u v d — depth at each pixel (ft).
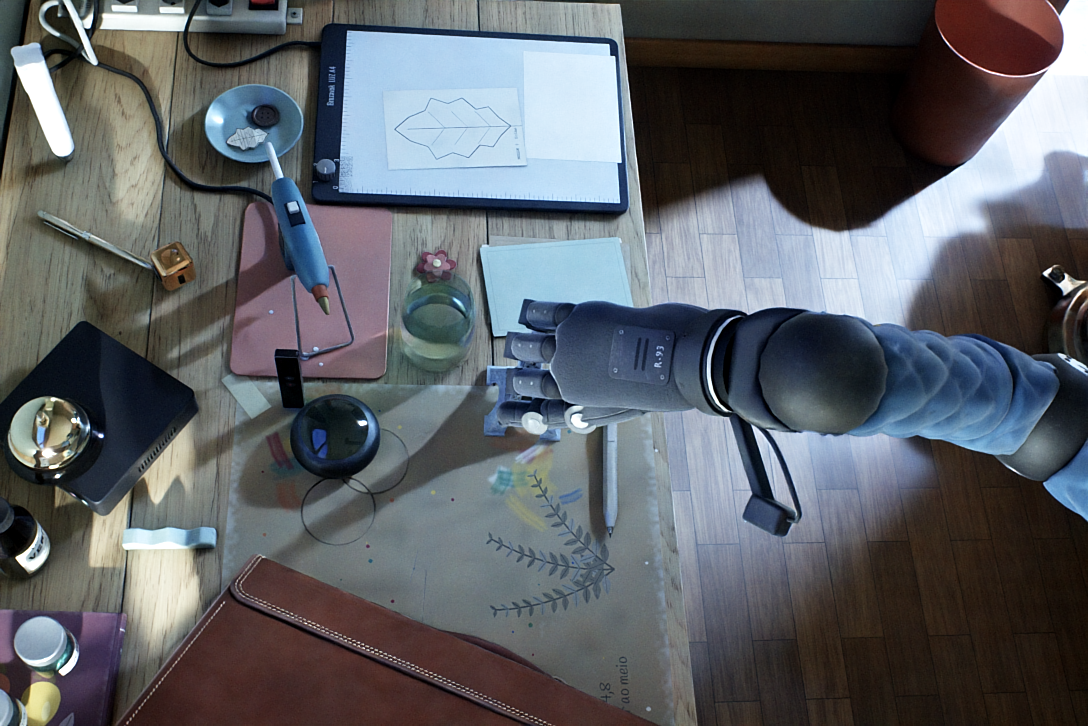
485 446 3.981
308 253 3.793
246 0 4.596
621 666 3.709
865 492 6.783
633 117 7.773
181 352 4.016
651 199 7.507
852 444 6.907
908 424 2.506
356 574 3.748
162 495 3.795
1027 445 2.961
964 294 7.442
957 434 2.800
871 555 6.621
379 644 3.314
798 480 6.772
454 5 4.799
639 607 3.797
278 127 4.436
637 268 4.349
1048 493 6.902
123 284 4.104
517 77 4.635
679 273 7.290
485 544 3.834
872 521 6.710
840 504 6.735
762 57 7.950
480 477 3.931
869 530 6.685
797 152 7.789
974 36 7.720
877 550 6.638
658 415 4.100
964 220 7.691
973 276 7.508
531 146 4.498
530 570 3.812
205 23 4.557
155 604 3.644
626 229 4.418
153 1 4.547
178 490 3.807
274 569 3.435
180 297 4.105
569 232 4.386
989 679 6.383
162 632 3.610
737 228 7.479
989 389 2.718
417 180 4.379
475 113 4.534
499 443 3.991
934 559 6.650
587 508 3.923
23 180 4.241
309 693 3.118
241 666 3.129
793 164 7.743
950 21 7.615
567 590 3.796
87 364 3.835
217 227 4.240
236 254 4.201
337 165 4.372
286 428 3.935
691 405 2.583
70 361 3.833
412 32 4.678
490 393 4.067
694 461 6.756
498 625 3.724
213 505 3.798
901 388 2.415
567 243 4.352
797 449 6.856
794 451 6.849
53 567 3.661
